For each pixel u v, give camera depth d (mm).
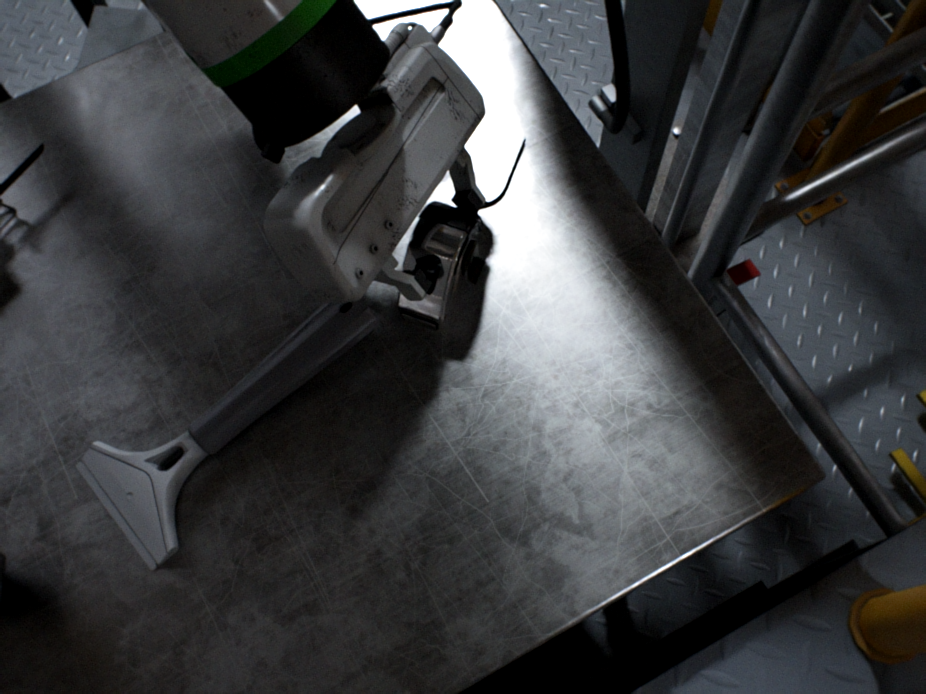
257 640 644
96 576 663
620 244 741
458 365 710
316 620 648
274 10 534
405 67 643
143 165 779
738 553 1438
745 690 699
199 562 664
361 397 703
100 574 663
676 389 698
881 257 1602
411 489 678
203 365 716
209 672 638
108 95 805
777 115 967
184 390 709
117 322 731
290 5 537
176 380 712
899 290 1580
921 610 602
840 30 836
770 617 716
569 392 700
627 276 731
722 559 1435
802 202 1262
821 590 722
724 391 696
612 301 724
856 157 1283
